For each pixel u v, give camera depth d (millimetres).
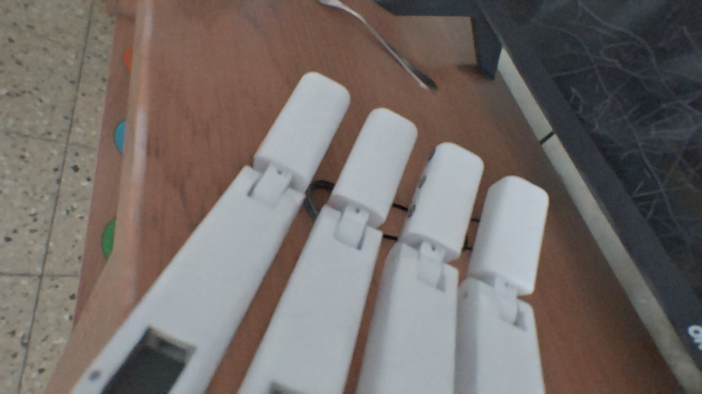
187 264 61
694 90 227
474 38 431
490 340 74
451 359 68
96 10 860
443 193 89
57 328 536
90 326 168
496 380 69
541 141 475
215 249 64
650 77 246
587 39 280
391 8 362
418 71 330
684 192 224
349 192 83
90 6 855
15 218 571
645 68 248
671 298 222
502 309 84
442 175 91
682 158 227
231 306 59
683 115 230
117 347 50
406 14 371
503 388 68
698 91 226
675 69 236
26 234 569
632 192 244
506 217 92
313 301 65
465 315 84
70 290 567
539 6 313
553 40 300
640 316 406
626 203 246
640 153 243
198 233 66
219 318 57
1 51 683
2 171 591
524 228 92
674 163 229
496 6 347
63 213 613
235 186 75
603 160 260
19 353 500
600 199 258
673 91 235
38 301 538
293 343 59
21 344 506
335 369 59
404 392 61
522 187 96
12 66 682
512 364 72
